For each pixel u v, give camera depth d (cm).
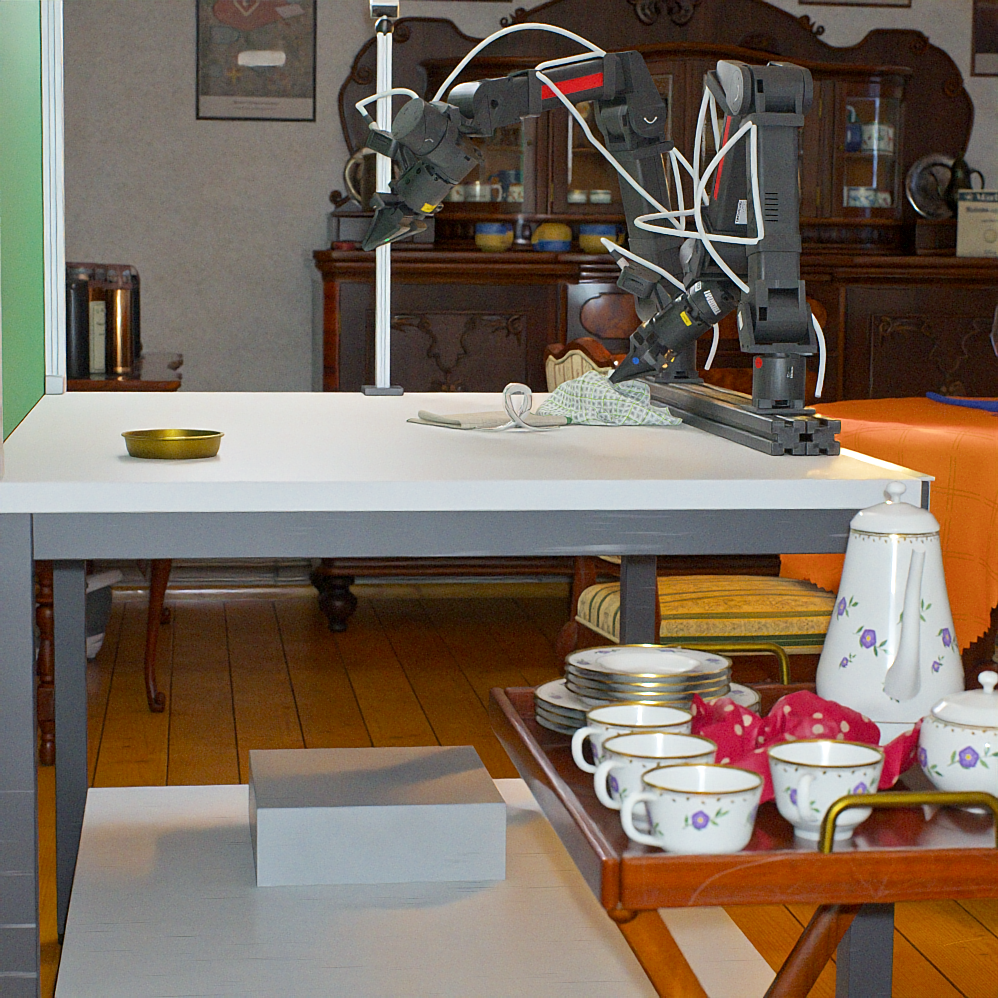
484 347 615.2
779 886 150.2
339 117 662.1
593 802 174.3
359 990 254.9
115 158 658.2
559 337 617.2
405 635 619.3
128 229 661.0
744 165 273.4
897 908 369.7
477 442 263.6
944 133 687.2
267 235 666.8
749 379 620.3
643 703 182.1
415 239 642.5
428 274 610.4
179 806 336.4
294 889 294.2
